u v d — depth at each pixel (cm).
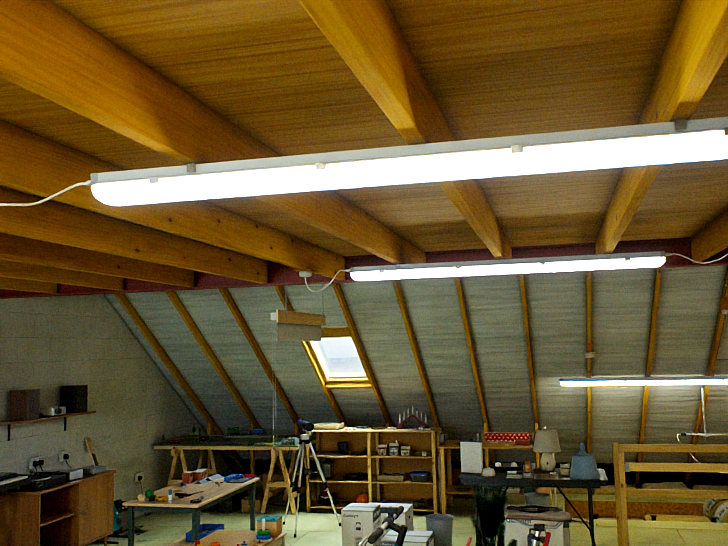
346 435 922.0
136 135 175.6
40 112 211.6
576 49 175.8
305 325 675.5
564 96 209.1
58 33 146.5
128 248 391.4
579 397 876.2
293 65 181.3
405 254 474.7
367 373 873.7
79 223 352.0
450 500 893.6
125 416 863.0
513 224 431.3
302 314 660.1
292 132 237.3
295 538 762.8
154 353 914.4
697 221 437.1
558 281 726.3
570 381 820.3
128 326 877.0
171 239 435.8
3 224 303.4
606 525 784.4
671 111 170.5
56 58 145.6
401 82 160.3
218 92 198.9
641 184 245.0
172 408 967.7
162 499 580.2
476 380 857.4
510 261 447.5
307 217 290.9
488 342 815.5
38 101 202.4
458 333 809.8
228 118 221.4
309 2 110.4
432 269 456.9
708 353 784.2
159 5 148.2
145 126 176.5
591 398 874.9
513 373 854.8
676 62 160.8
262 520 555.4
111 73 163.7
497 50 175.2
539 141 181.2
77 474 708.0
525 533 625.7
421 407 935.9
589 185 329.0
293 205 274.4
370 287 767.9
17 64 134.8
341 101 208.6
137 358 893.3
